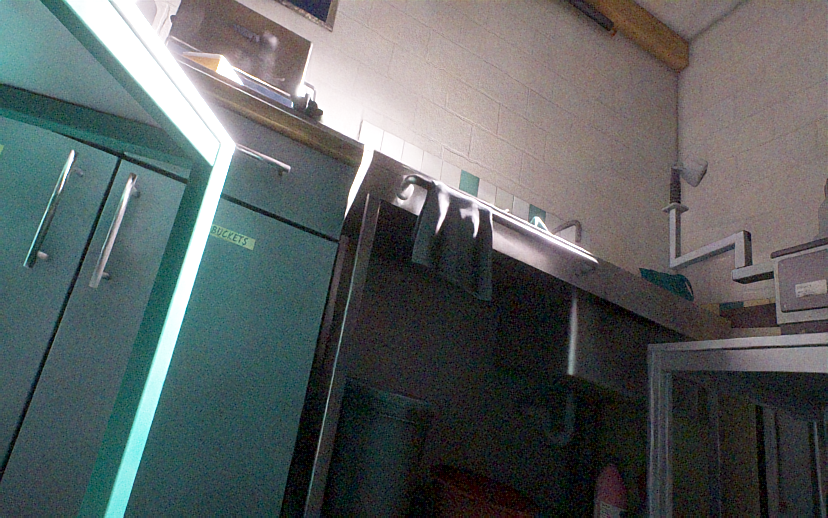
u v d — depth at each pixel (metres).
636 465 1.451
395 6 1.655
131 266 0.648
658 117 2.181
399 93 1.589
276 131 0.787
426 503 1.179
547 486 1.533
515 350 1.255
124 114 0.504
